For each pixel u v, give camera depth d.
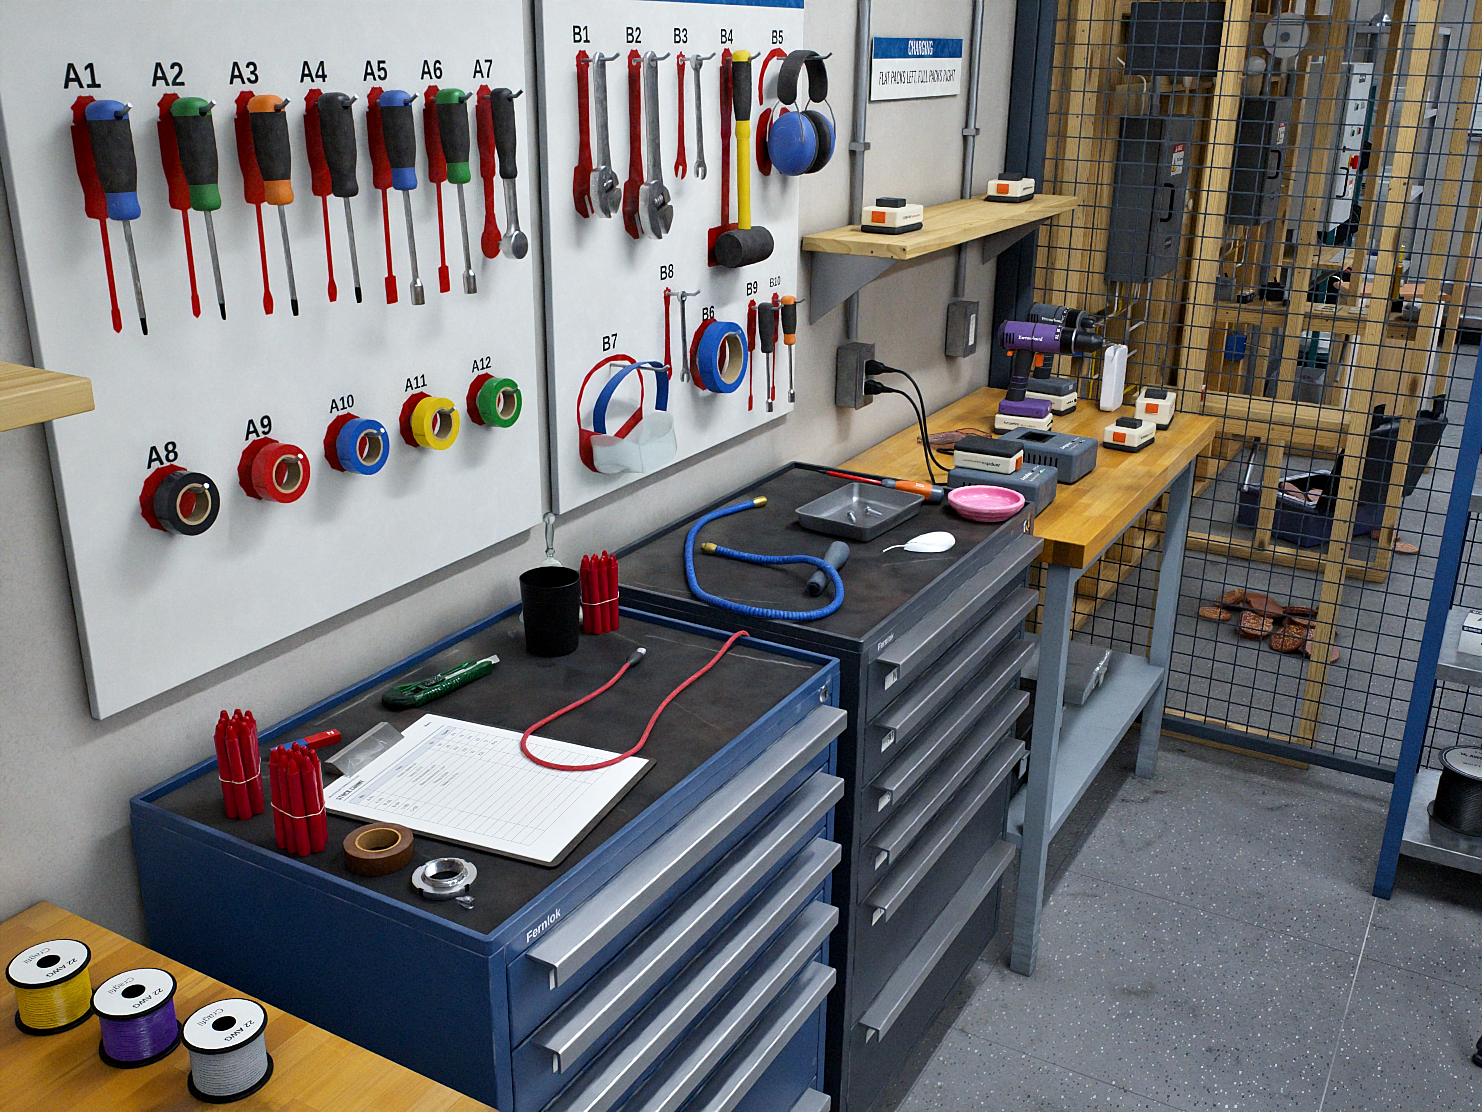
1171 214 3.684
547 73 1.773
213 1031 1.110
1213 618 4.388
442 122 1.590
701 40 2.062
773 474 2.489
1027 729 2.773
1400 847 2.927
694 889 1.508
